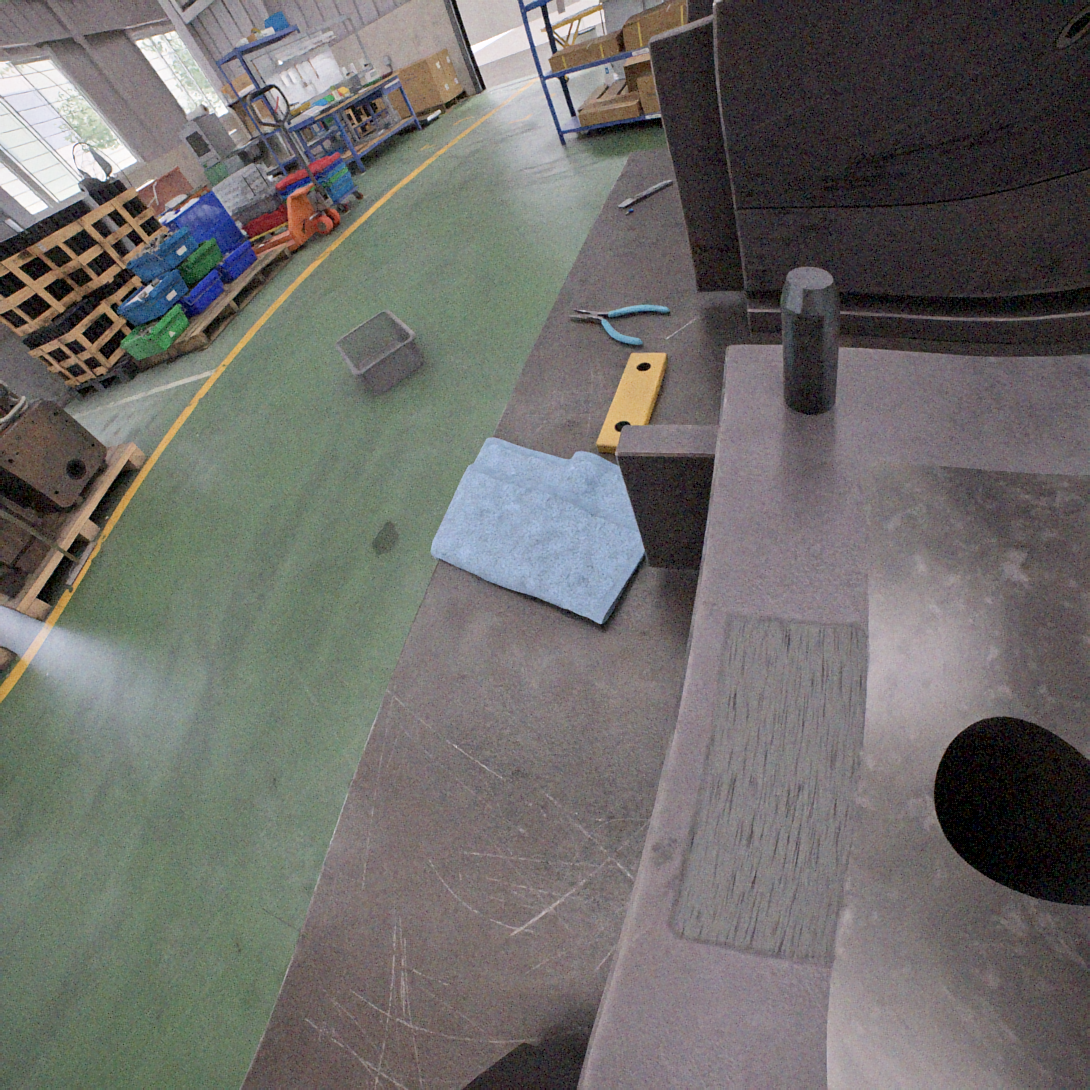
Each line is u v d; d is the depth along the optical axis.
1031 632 0.172
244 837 1.196
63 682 1.824
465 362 2.005
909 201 0.369
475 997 0.293
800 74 0.322
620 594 0.425
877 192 0.373
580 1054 0.257
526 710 0.401
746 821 0.177
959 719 0.167
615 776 0.355
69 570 2.337
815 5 0.294
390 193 4.119
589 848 0.333
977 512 0.206
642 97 3.078
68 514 2.407
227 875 1.146
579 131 3.665
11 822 1.481
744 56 0.323
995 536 0.197
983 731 0.177
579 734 0.379
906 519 0.218
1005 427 0.223
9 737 1.750
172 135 11.489
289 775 1.263
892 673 0.187
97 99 10.166
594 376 0.587
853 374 0.273
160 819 1.300
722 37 0.317
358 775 0.411
